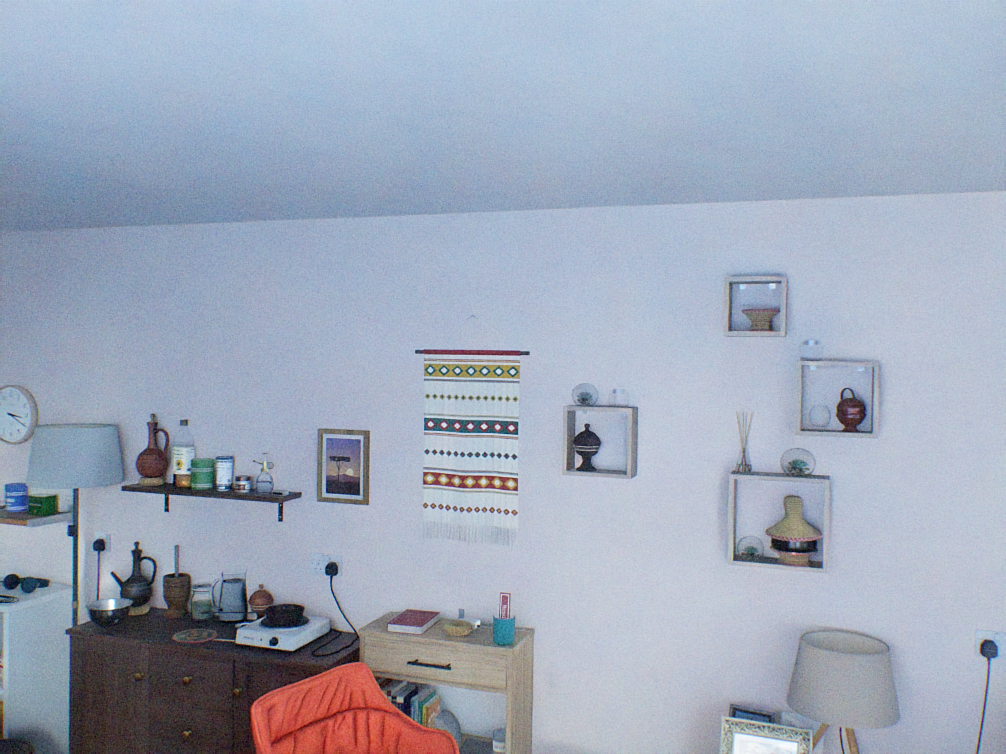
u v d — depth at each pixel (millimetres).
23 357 4306
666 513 3317
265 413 3871
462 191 3101
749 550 3127
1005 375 2951
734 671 3244
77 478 3772
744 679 3233
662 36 1588
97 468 3824
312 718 2943
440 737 2951
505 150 2479
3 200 3434
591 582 3412
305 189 3109
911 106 1995
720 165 2626
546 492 3466
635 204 3306
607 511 3389
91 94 2001
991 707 2976
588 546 3414
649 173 2754
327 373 3771
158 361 4050
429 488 3611
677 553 3306
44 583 4114
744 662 3232
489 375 3523
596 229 3390
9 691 3852
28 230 4280
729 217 3231
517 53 1688
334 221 3751
